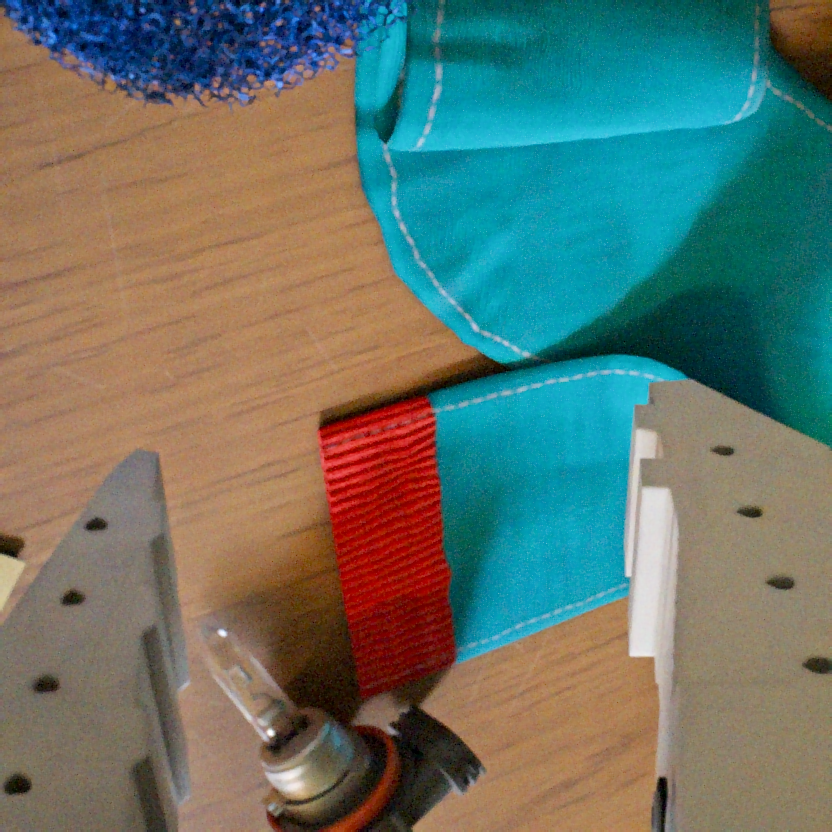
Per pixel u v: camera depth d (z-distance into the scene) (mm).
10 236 188
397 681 266
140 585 97
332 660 257
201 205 204
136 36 105
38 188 188
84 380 204
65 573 98
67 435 206
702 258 263
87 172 191
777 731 72
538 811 312
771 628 95
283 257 216
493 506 260
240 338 217
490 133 213
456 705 281
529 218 237
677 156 249
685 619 96
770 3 250
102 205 195
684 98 228
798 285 255
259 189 209
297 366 226
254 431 226
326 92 208
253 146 205
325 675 257
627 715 315
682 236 258
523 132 216
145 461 114
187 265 207
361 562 248
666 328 266
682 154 250
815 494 113
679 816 69
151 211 200
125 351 207
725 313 268
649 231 253
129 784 78
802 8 254
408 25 199
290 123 207
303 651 252
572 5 211
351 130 213
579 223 243
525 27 207
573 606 285
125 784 78
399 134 205
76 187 191
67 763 79
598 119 221
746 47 231
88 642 91
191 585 231
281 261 216
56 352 200
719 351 269
